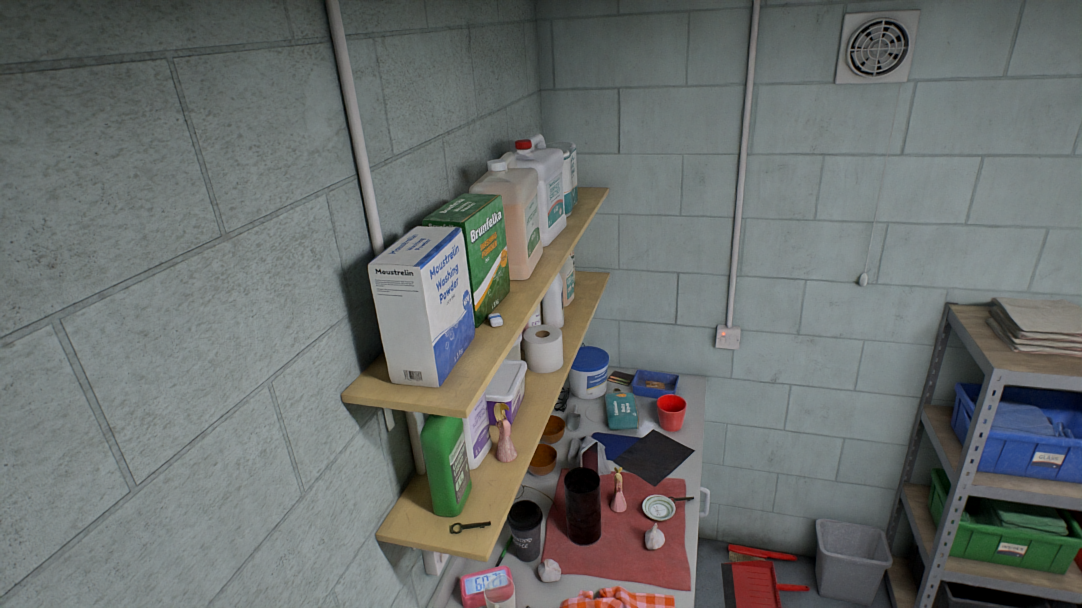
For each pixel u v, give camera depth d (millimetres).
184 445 732
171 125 685
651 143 2047
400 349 1016
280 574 919
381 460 1190
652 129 2026
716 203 2075
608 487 1853
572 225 1785
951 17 1675
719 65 1886
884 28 1716
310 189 928
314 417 974
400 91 1168
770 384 2320
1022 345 1728
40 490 574
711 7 1823
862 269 2037
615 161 2108
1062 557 1903
